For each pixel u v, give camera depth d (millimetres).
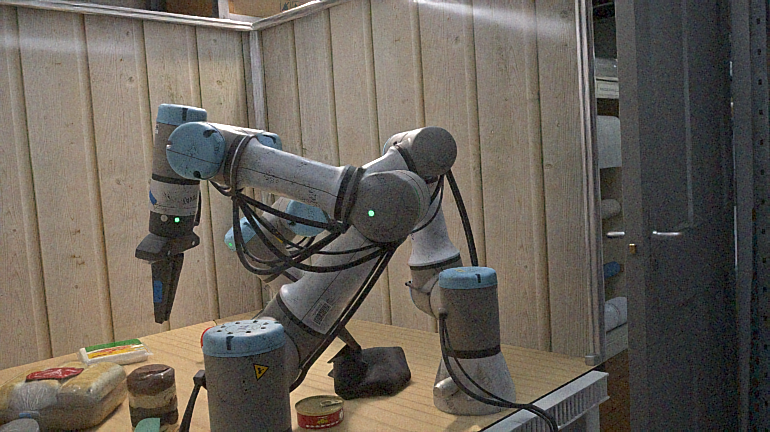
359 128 1575
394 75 1479
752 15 1658
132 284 1589
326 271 729
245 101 1811
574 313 1223
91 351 1393
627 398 3235
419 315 1499
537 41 1220
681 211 1657
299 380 778
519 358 1240
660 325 1531
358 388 1079
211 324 1698
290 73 1736
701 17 1835
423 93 1425
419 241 1104
